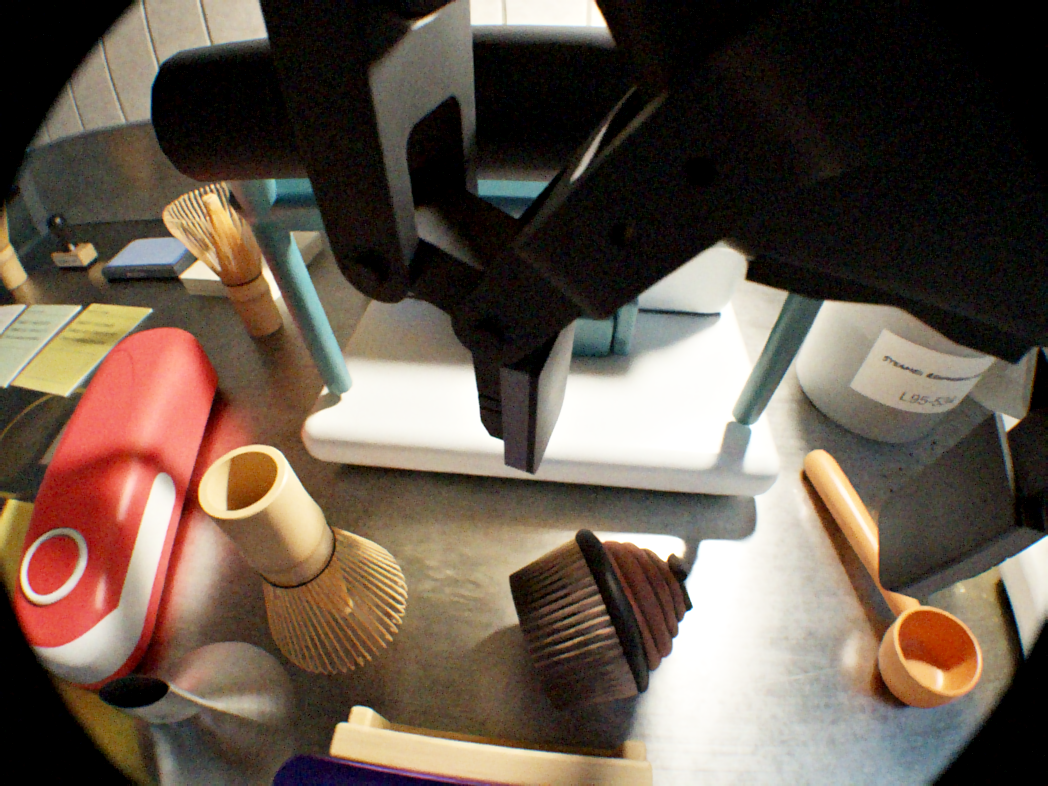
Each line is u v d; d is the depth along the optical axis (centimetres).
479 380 8.9
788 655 20.2
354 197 5.9
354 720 15.2
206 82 7.9
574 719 18.7
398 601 22.1
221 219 29.7
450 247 6.8
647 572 17.4
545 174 8.9
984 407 30.4
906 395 25.4
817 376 29.9
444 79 5.9
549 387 8.8
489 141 8.2
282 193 16.1
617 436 24.1
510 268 5.9
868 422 28.0
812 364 30.1
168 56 39.4
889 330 26.1
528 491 26.2
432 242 6.7
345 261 6.9
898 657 17.5
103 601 17.7
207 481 14.0
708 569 23.1
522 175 9.0
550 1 35.3
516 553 23.8
